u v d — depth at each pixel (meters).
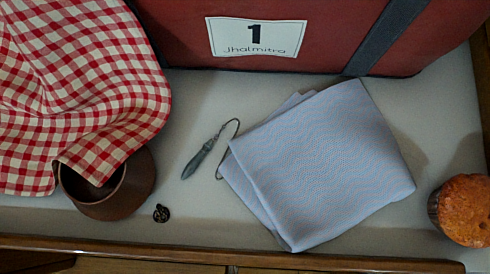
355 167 0.374
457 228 0.321
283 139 0.395
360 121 0.391
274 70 0.415
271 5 0.277
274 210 0.365
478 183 0.331
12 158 0.389
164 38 0.349
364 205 0.363
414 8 0.269
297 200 0.374
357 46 0.342
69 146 0.329
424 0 0.258
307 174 0.382
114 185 0.386
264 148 0.393
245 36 0.328
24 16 0.279
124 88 0.381
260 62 0.394
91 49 0.329
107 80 0.364
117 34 0.311
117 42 0.320
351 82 0.409
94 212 0.345
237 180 0.380
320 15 0.288
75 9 0.276
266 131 0.395
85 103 0.380
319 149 0.386
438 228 0.362
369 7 0.273
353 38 0.326
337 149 0.381
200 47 0.356
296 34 0.315
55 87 0.344
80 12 0.280
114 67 0.349
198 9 0.288
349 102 0.400
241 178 0.382
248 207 0.376
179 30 0.325
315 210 0.370
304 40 0.329
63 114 0.408
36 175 0.392
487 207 0.322
